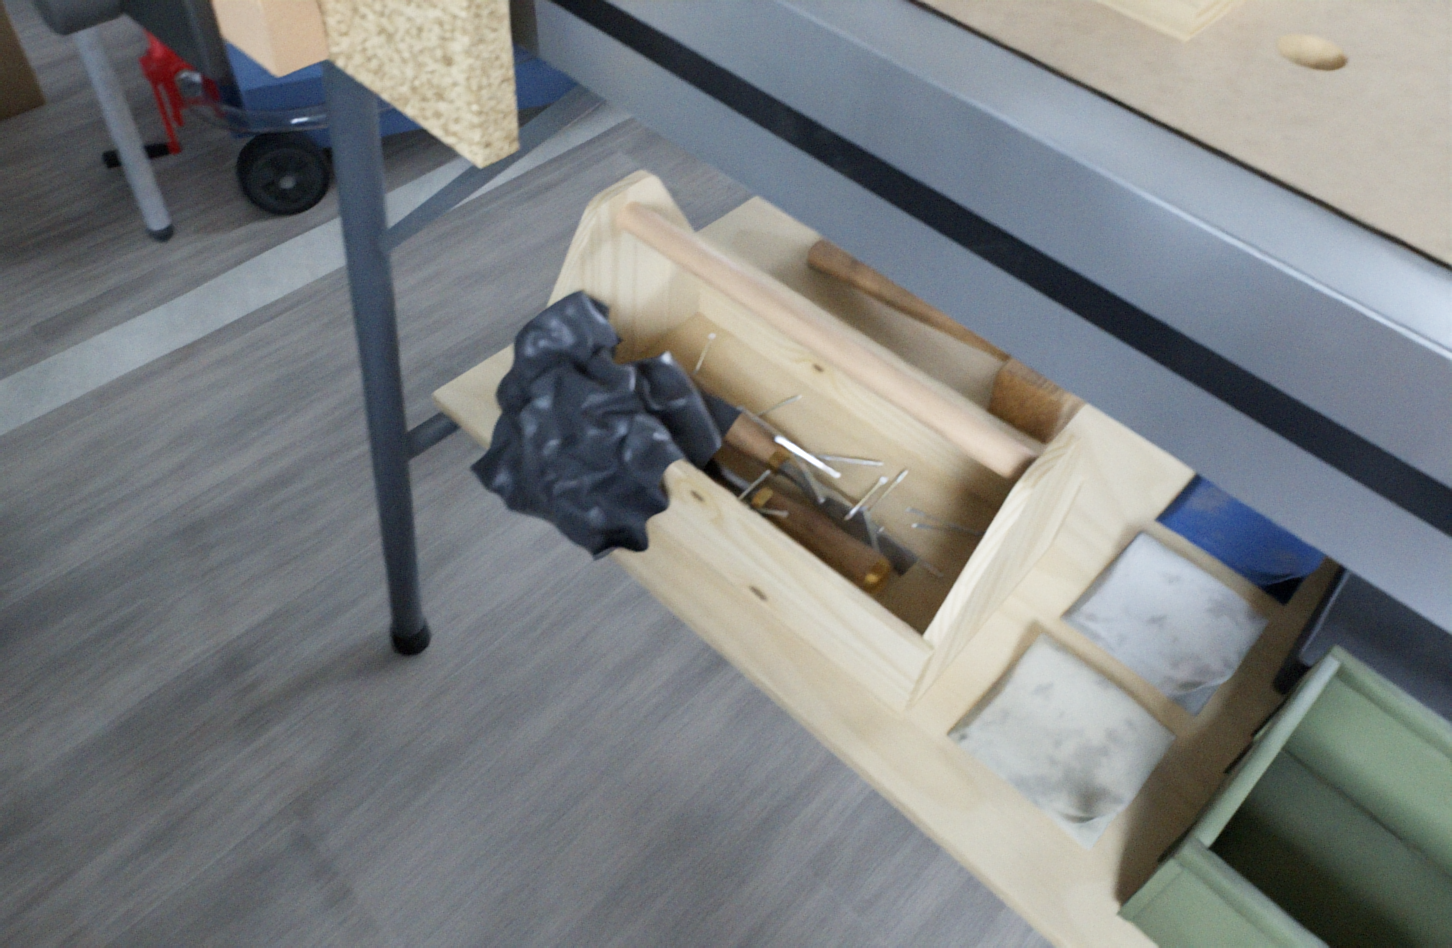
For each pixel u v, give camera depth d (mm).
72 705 1117
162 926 989
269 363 1437
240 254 1568
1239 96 301
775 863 1065
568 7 387
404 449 953
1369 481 269
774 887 1051
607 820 1081
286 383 1417
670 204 926
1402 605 906
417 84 400
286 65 421
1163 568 892
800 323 806
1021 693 823
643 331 1005
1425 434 254
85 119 1744
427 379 1439
